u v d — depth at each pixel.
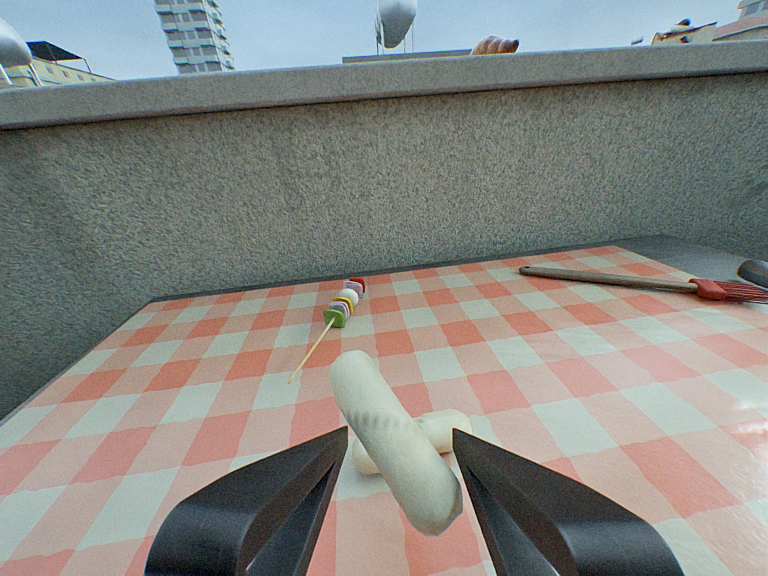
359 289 0.372
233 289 0.442
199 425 0.222
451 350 0.275
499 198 0.472
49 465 0.200
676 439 0.182
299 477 0.077
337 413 0.221
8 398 0.542
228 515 0.056
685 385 0.218
